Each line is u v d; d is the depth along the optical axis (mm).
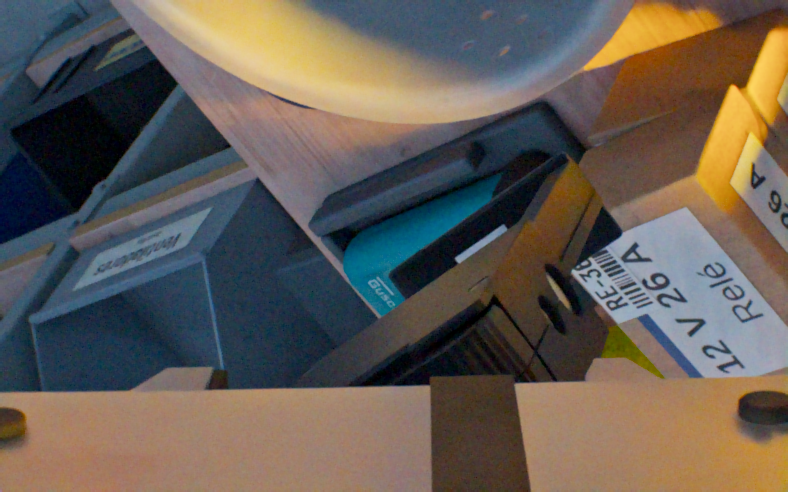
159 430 180
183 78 709
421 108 526
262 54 542
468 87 518
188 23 541
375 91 533
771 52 562
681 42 599
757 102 549
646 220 537
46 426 181
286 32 550
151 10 541
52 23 2102
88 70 1843
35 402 188
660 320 564
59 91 1817
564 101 641
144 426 181
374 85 534
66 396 190
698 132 537
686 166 525
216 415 184
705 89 562
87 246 1339
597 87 630
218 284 1156
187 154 1460
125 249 1272
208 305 1320
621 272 555
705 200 522
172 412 185
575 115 644
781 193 545
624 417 181
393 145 690
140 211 1285
